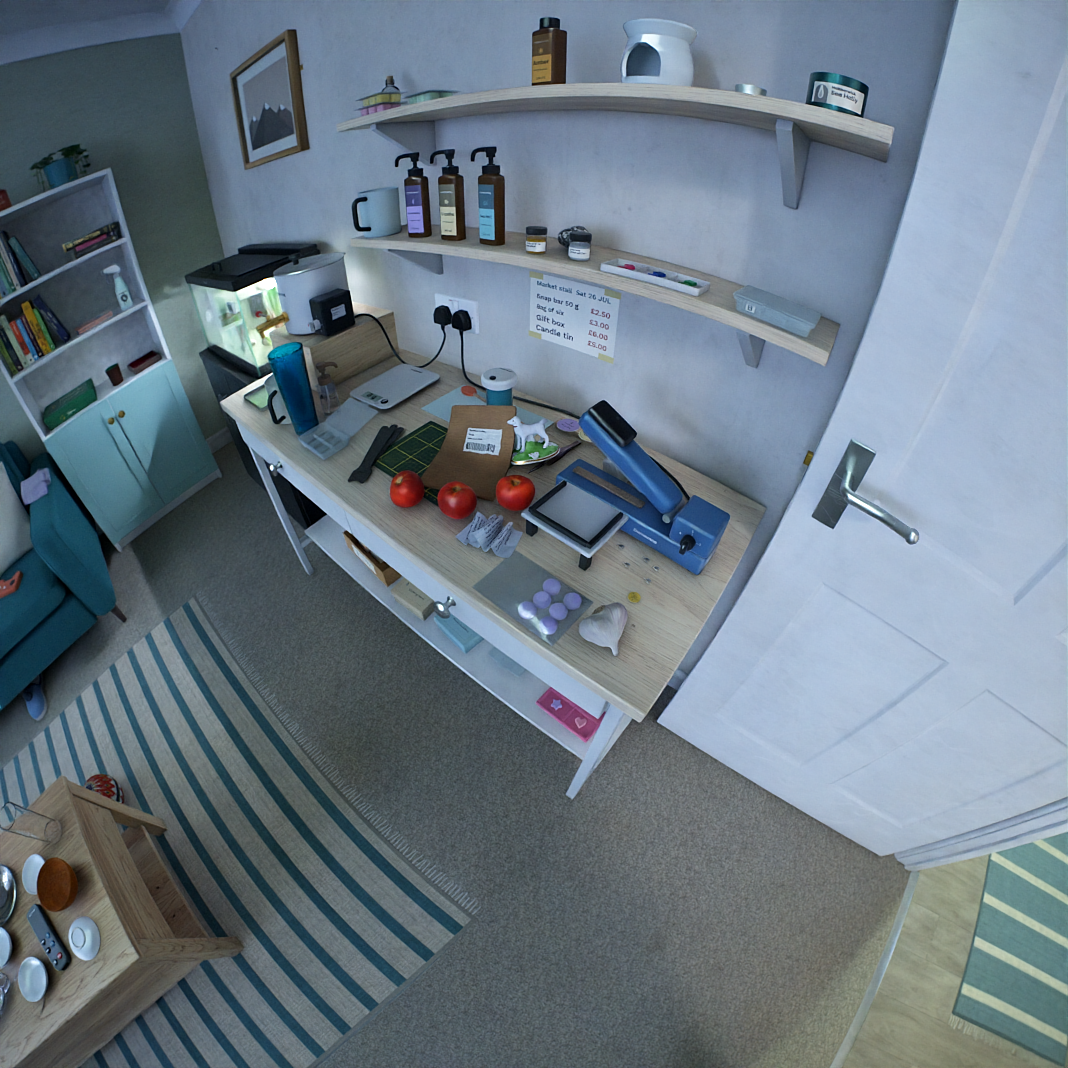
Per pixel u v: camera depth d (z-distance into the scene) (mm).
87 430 1366
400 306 1170
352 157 897
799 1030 616
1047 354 256
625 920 910
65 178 816
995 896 703
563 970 823
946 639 525
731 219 544
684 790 1153
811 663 769
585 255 610
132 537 1792
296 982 745
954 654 522
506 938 886
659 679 581
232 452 2242
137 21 674
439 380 1105
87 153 905
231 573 1674
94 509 1529
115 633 1438
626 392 896
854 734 773
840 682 738
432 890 969
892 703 667
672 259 654
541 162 663
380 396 1025
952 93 179
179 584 1626
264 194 1220
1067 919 546
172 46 856
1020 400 305
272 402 950
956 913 716
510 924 913
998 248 242
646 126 513
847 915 816
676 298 532
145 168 1142
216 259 1694
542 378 1020
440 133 724
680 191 562
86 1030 365
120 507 1653
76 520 1341
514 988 790
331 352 1044
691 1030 674
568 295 831
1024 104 139
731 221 546
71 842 567
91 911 483
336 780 1165
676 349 762
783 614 758
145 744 1151
